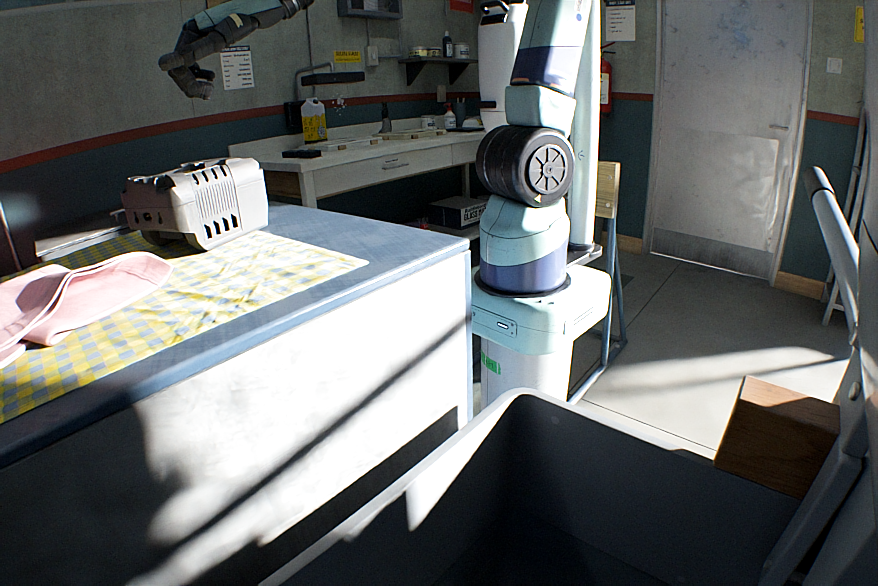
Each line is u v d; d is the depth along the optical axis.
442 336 0.448
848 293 0.278
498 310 0.695
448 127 2.870
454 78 3.082
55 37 1.317
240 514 0.311
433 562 0.459
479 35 1.164
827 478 0.256
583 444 0.459
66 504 0.207
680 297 2.424
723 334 2.023
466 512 0.483
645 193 2.891
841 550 0.218
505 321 0.690
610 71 2.623
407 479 0.384
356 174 1.924
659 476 0.404
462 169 3.445
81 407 0.211
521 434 0.515
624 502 0.446
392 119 2.833
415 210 3.228
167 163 1.868
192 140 1.928
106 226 1.315
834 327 1.981
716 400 1.584
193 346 0.271
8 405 0.208
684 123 2.594
